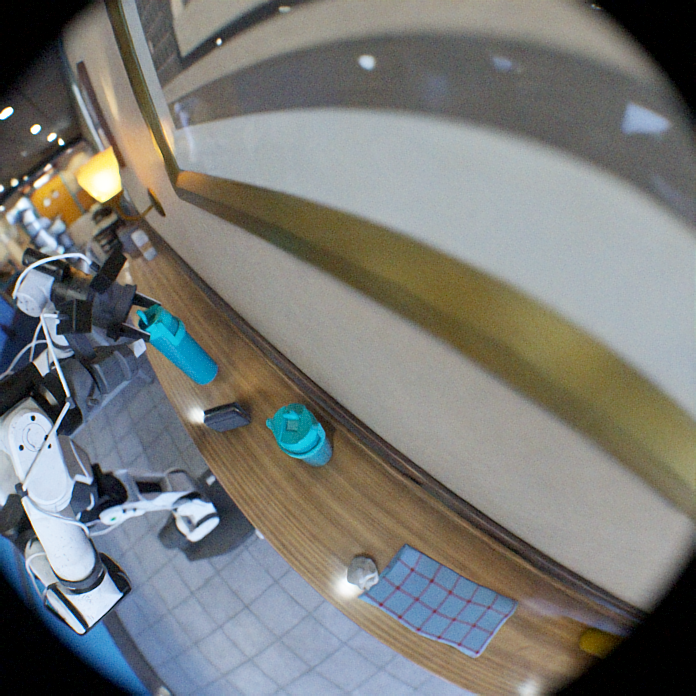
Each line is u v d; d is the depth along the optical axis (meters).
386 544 0.436
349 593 0.380
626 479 0.097
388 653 0.779
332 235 0.137
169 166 0.250
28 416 0.152
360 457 0.553
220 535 1.119
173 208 0.480
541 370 0.089
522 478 0.197
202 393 0.683
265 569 1.129
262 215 0.172
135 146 0.406
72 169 5.234
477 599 0.331
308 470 0.546
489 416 0.179
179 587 1.018
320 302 0.261
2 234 4.176
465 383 0.176
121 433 1.673
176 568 1.095
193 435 0.610
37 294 0.266
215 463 0.565
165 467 1.512
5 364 1.095
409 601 0.355
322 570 0.414
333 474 0.536
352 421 0.486
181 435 1.655
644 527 0.093
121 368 0.318
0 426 0.134
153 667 0.591
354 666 0.741
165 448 1.598
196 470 1.502
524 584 0.327
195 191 0.237
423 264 0.109
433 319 0.120
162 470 1.499
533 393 0.099
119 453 1.569
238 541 1.110
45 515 0.134
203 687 0.572
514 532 0.315
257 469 0.553
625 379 0.063
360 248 0.129
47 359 0.410
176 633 0.808
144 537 1.199
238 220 0.205
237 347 0.765
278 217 0.162
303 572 0.412
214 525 1.086
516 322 0.090
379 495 0.500
